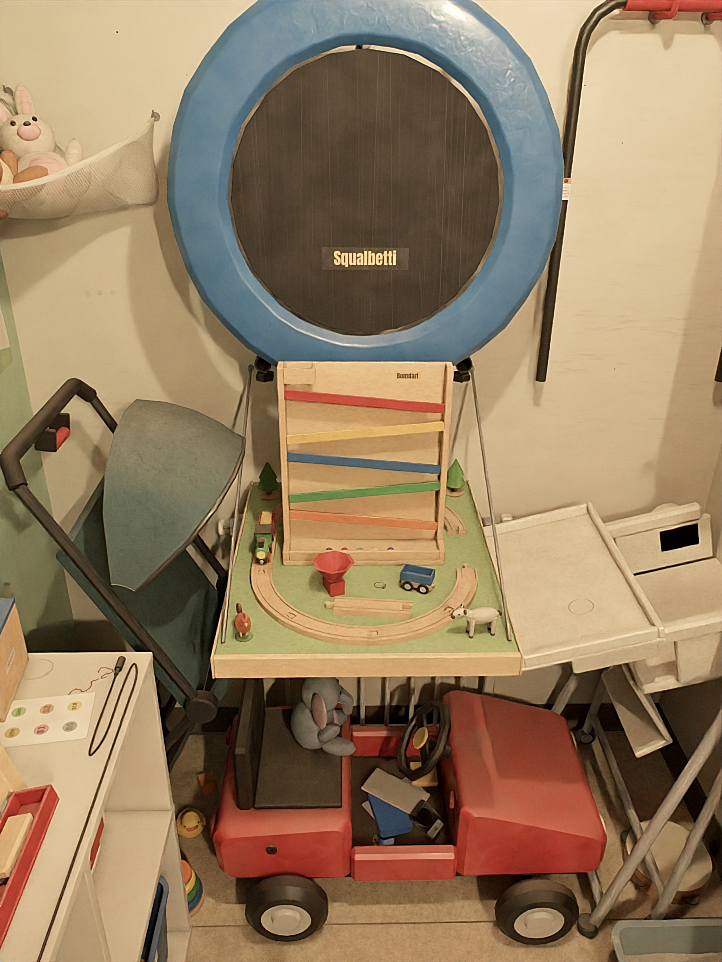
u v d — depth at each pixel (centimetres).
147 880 137.7
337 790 170.2
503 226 140.4
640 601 149.1
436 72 130.3
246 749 159.2
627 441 185.9
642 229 163.5
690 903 177.4
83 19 143.9
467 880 184.7
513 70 128.4
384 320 148.8
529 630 152.2
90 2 142.7
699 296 170.3
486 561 158.1
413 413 149.6
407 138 134.7
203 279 142.3
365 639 133.8
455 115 133.3
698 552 182.1
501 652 132.4
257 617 140.9
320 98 131.6
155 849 143.2
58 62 146.9
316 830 164.2
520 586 164.9
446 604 143.5
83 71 147.7
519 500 192.6
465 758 176.1
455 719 186.7
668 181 159.3
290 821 165.7
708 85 151.4
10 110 147.5
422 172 137.2
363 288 146.0
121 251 163.0
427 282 145.8
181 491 136.6
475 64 127.9
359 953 169.0
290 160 135.8
